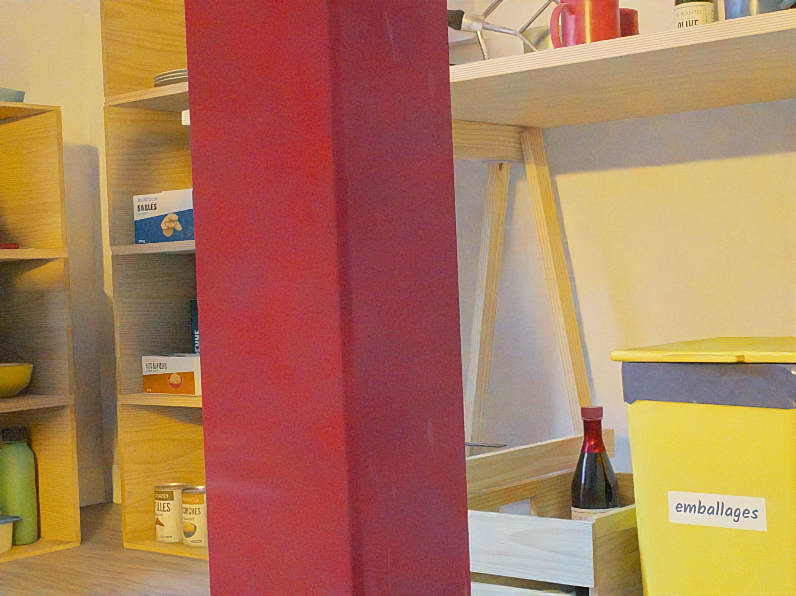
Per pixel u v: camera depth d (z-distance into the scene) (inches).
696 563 66.94
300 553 9.00
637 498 69.10
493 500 79.83
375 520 8.89
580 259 97.03
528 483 82.56
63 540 111.15
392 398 9.07
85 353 131.68
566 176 97.53
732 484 65.38
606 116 90.94
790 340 71.53
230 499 9.35
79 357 131.14
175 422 112.75
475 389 97.82
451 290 9.68
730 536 65.65
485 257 96.81
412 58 9.36
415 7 9.41
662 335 93.02
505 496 80.74
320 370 8.85
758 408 64.24
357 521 8.76
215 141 9.32
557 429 98.82
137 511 109.54
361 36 8.90
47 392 111.72
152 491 110.75
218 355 9.37
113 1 108.72
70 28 131.22
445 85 9.68
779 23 60.10
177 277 113.06
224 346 9.33
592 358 96.69
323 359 8.83
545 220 93.42
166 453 111.95
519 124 93.60
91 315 132.32
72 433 110.12
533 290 99.73
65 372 110.01
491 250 96.83
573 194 97.20
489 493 79.54
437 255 9.55
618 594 70.99
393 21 9.19
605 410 96.16
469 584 9.77
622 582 71.32
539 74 70.36
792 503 63.51
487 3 101.44
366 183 8.90
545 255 93.51
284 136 8.95
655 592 68.56
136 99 106.15
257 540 9.22
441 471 9.52
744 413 64.72
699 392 66.04
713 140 90.04
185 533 106.45
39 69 128.43
